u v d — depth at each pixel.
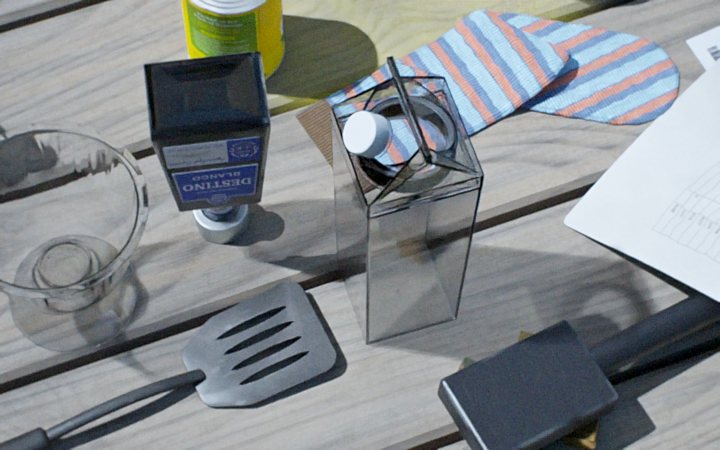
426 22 1.410
